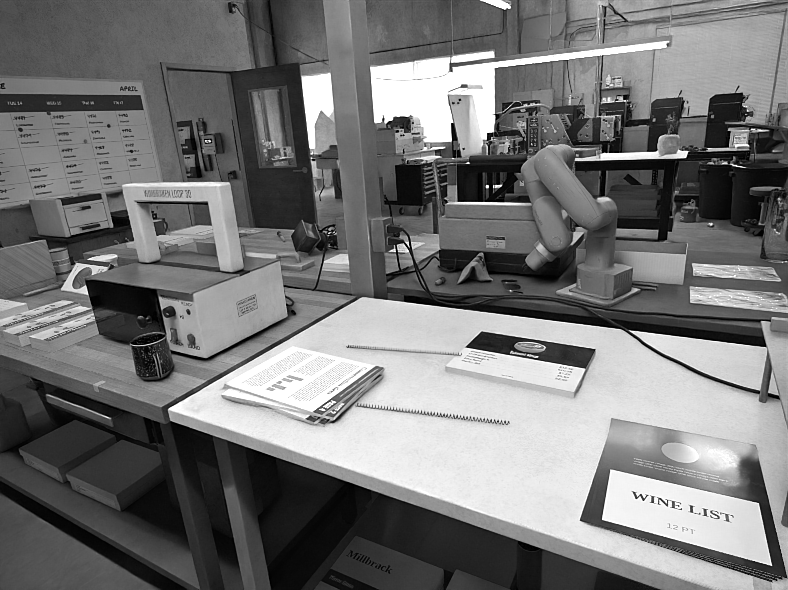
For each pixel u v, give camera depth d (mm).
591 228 1401
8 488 2297
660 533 670
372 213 1631
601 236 1472
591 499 740
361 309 1576
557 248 1520
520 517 718
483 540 1527
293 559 1651
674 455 816
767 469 776
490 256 1809
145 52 4961
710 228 6040
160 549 1629
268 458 1757
